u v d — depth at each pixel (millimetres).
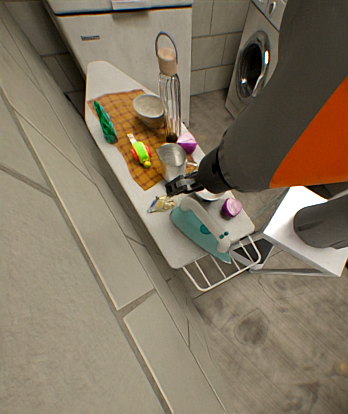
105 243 253
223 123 1726
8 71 288
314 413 1180
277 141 110
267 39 1112
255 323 1273
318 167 107
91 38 806
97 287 165
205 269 1319
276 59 1123
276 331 1282
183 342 352
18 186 140
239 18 1333
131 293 236
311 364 1260
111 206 461
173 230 456
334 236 485
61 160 283
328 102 79
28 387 71
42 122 303
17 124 207
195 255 448
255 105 119
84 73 923
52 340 92
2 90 222
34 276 105
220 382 483
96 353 116
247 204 1526
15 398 65
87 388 95
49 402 75
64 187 229
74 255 159
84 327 120
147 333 212
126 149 496
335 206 450
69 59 1118
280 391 1182
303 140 98
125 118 523
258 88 1309
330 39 69
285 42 93
